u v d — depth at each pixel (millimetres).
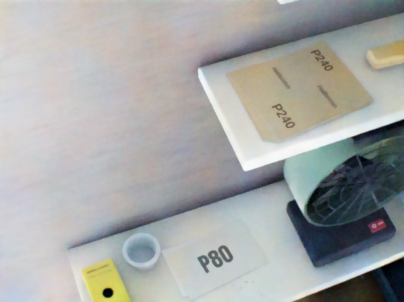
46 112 821
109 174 970
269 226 1104
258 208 1125
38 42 729
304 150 795
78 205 1002
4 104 782
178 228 1105
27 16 694
